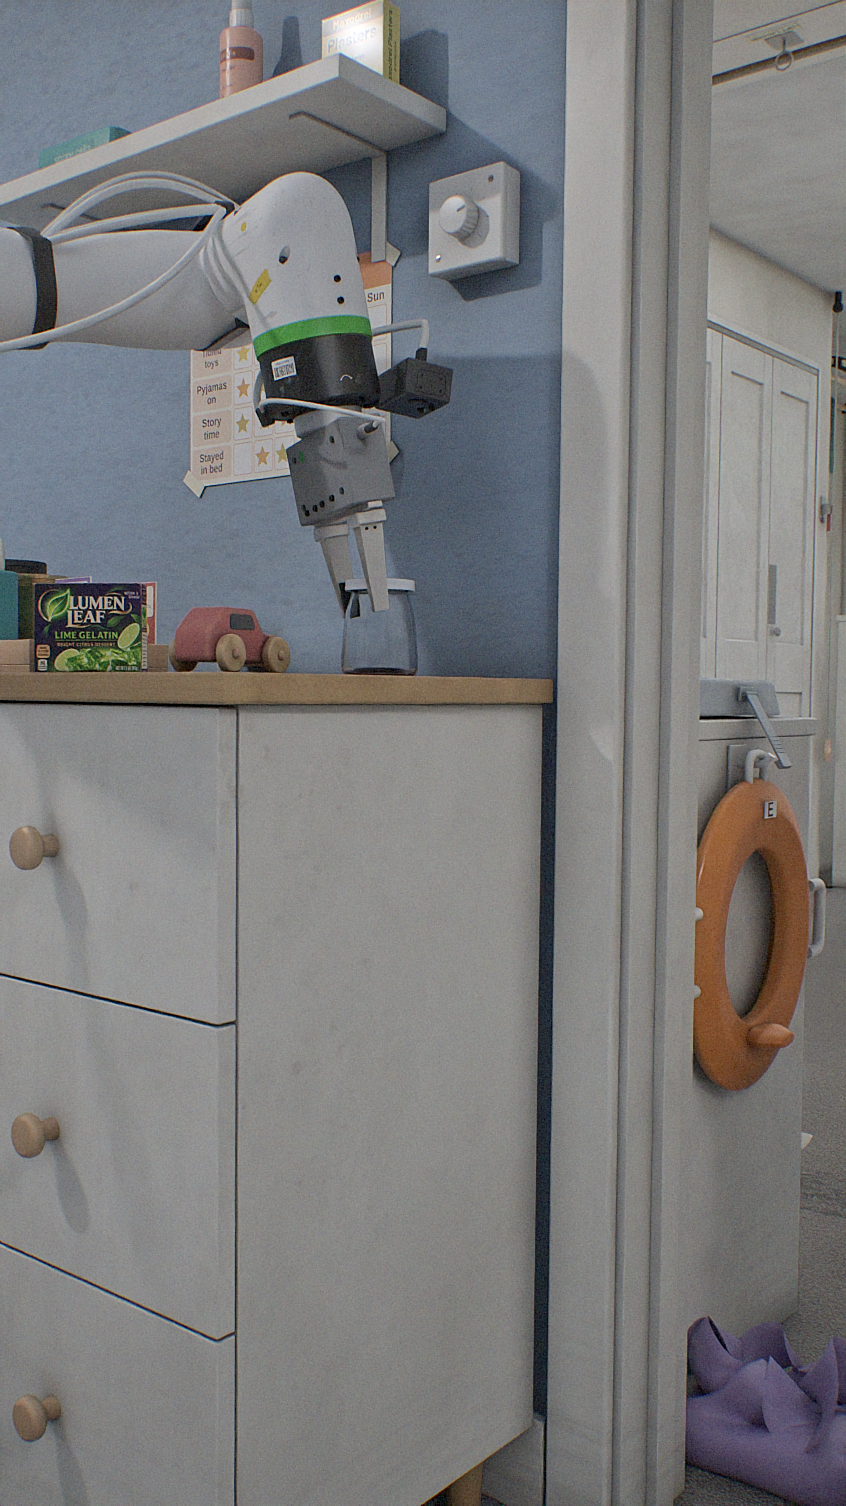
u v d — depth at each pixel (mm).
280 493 1456
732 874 1438
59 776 1049
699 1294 1503
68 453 1687
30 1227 1093
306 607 1437
